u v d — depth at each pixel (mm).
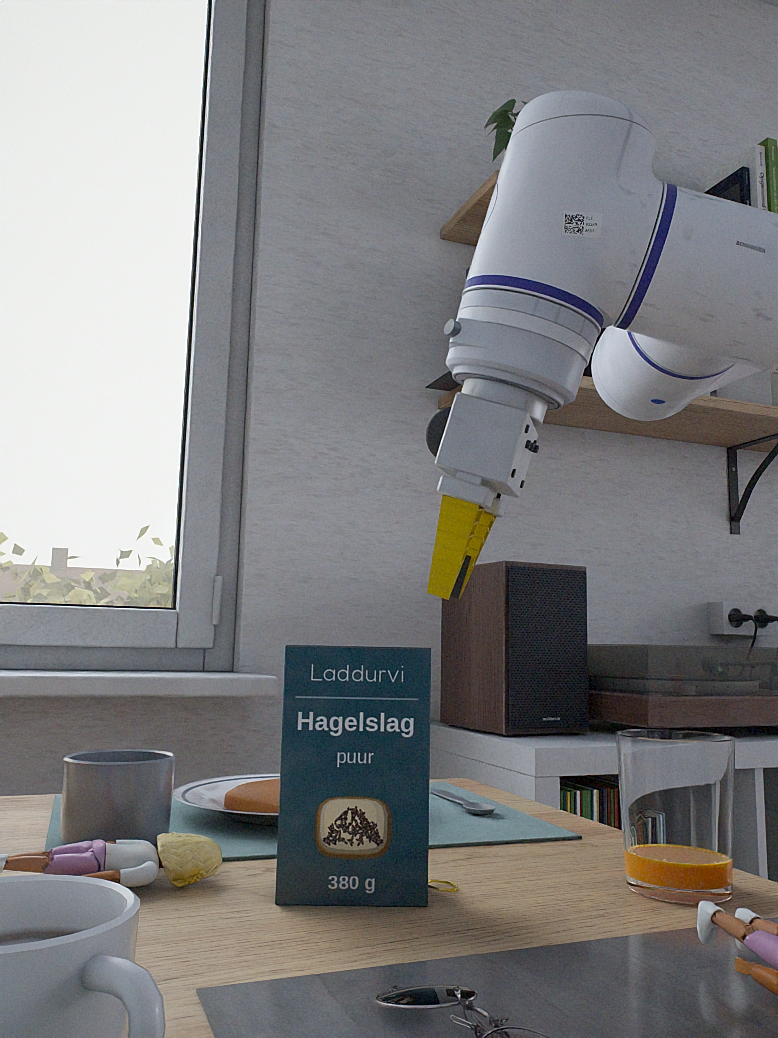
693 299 556
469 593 1366
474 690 1328
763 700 1303
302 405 1503
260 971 391
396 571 1526
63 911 304
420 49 1696
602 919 477
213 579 1428
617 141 554
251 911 478
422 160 1663
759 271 543
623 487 1733
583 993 371
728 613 1735
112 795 592
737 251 544
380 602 1507
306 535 1473
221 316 1494
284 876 492
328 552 1484
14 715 1270
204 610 1415
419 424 1582
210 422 1462
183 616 1401
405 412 1575
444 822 717
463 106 1715
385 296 1592
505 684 1257
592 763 1155
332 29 1628
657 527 1751
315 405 1512
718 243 545
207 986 373
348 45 1636
